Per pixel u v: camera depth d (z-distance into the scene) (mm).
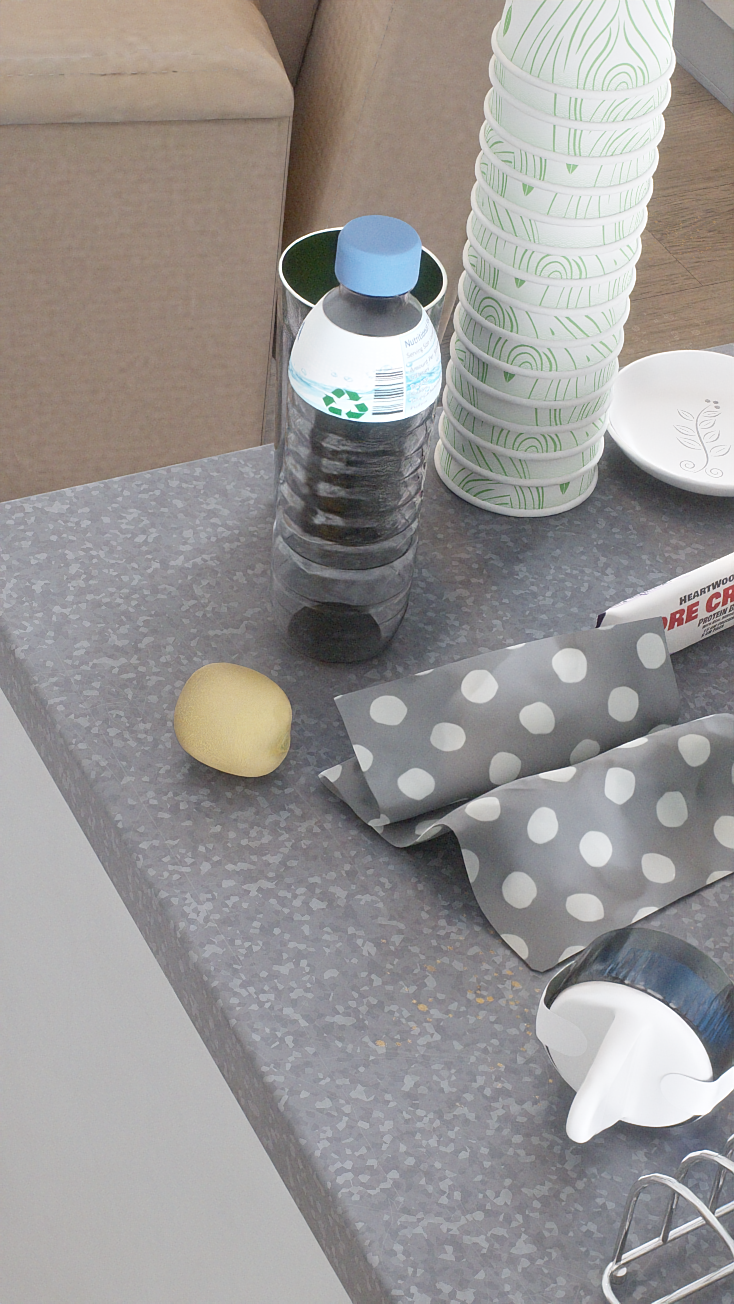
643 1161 1014
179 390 2339
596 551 1288
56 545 1253
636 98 1165
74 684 1183
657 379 1377
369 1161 1002
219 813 1132
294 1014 1053
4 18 2136
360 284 1086
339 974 1070
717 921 1112
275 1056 1036
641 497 1323
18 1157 1487
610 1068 975
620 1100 1001
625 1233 954
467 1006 1064
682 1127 1028
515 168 1190
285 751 1133
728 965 1094
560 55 1148
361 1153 1005
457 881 1115
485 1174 1003
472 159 2250
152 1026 1211
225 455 1317
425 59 2178
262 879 1105
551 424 1269
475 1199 994
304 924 1089
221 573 1249
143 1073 1240
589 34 1140
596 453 1309
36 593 1226
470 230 1238
